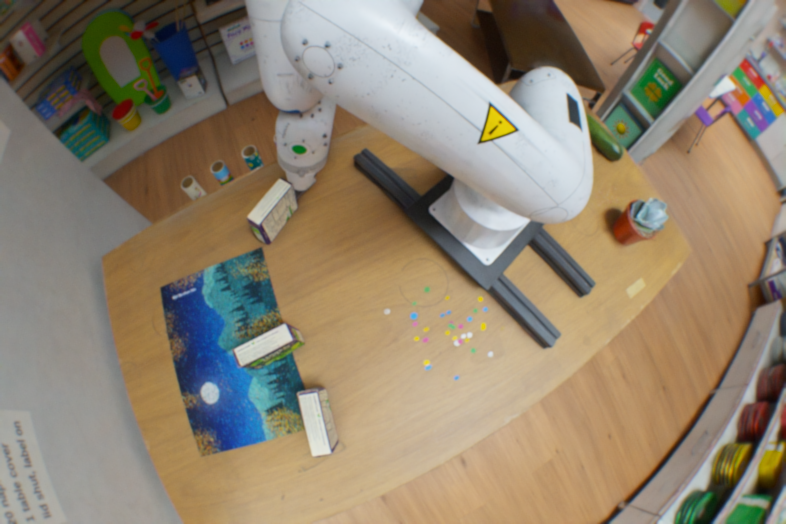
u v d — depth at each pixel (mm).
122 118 1412
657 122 740
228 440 409
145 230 519
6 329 212
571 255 533
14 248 265
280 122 371
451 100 163
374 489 398
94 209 542
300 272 505
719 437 863
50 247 360
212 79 1684
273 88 296
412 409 441
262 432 418
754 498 411
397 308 491
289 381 447
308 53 151
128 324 457
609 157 603
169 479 374
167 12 1315
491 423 435
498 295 480
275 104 321
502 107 168
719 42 399
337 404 440
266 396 437
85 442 279
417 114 174
